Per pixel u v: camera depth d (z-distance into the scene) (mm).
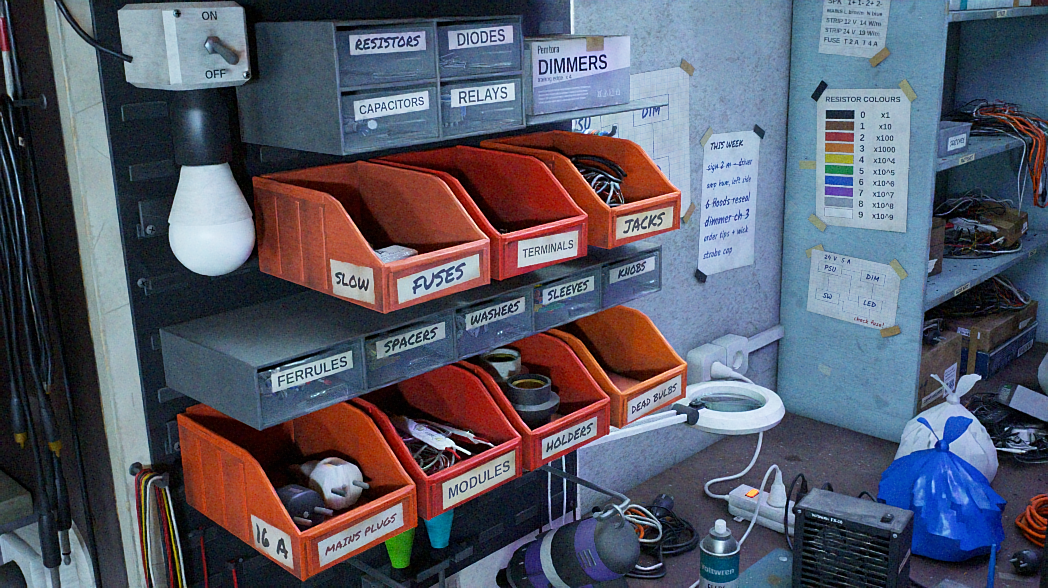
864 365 2309
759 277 2348
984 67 2863
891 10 2098
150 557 771
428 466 822
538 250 817
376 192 856
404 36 730
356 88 709
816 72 2241
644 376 1035
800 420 2429
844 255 2286
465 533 1058
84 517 854
